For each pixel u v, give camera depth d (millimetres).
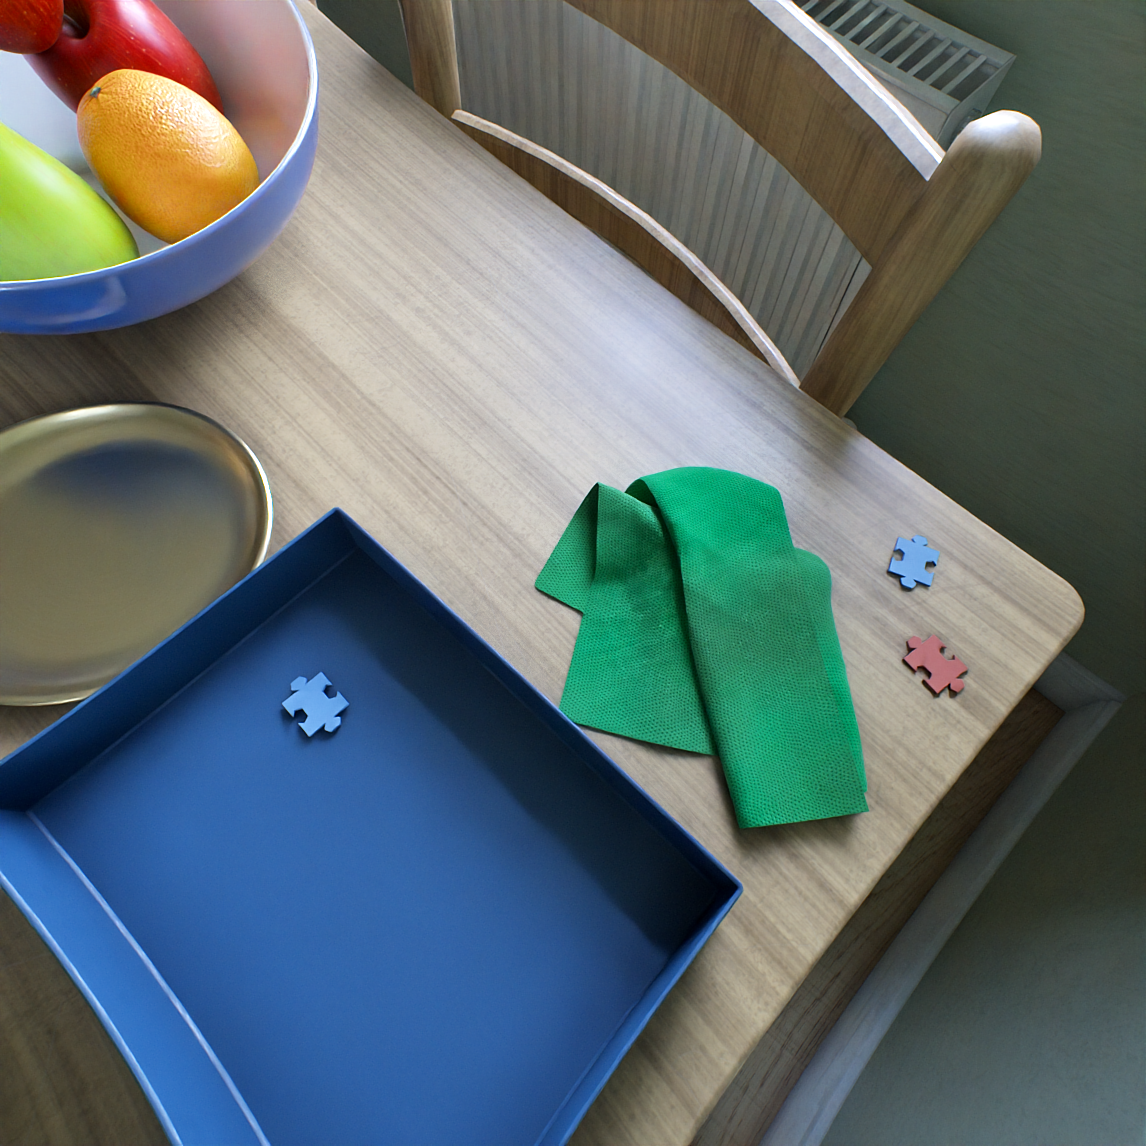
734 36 436
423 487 409
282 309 461
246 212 365
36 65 425
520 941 313
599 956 311
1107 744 980
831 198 426
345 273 475
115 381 434
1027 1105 634
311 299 465
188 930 313
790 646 360
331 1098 291
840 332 439
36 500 399
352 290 469
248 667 361
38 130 483
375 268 477
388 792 337
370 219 495
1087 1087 605
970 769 1092
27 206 365
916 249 375
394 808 334
